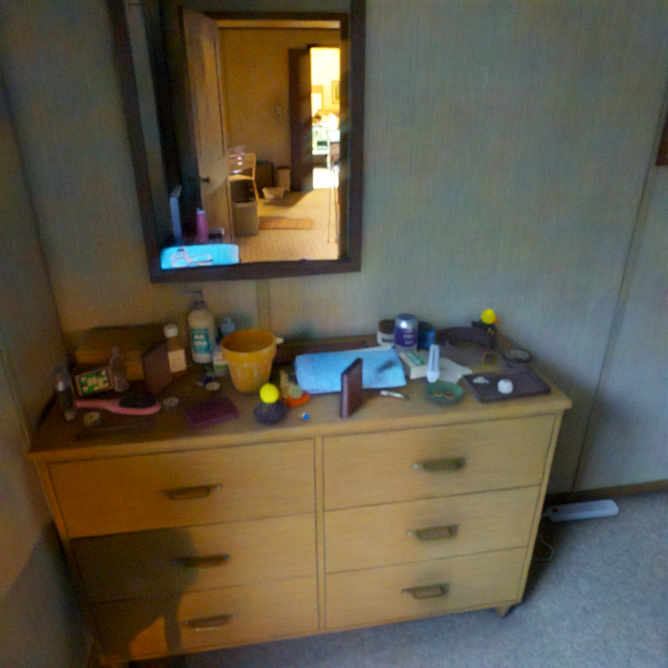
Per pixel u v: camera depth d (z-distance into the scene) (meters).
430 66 1.427
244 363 1.336
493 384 1.434
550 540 2.049
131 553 1.358
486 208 1.622
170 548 1.371
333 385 1.395
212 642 1.547
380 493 1.405
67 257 1.485
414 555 1.526
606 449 2.135
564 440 2.076
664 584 1.859
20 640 1.156
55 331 1.516
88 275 1.516
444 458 1.389
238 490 1.326
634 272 1.803
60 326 1.558
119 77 1.321
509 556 1.594
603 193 1.663
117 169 1.411
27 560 1.226
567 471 2.151
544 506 2.205
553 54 1.463
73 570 1.352
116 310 1.572
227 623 1.487
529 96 1.501
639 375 1.999
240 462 1.291
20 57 1.268
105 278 1.527
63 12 1.245
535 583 1.872
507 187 1.605
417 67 1.423
